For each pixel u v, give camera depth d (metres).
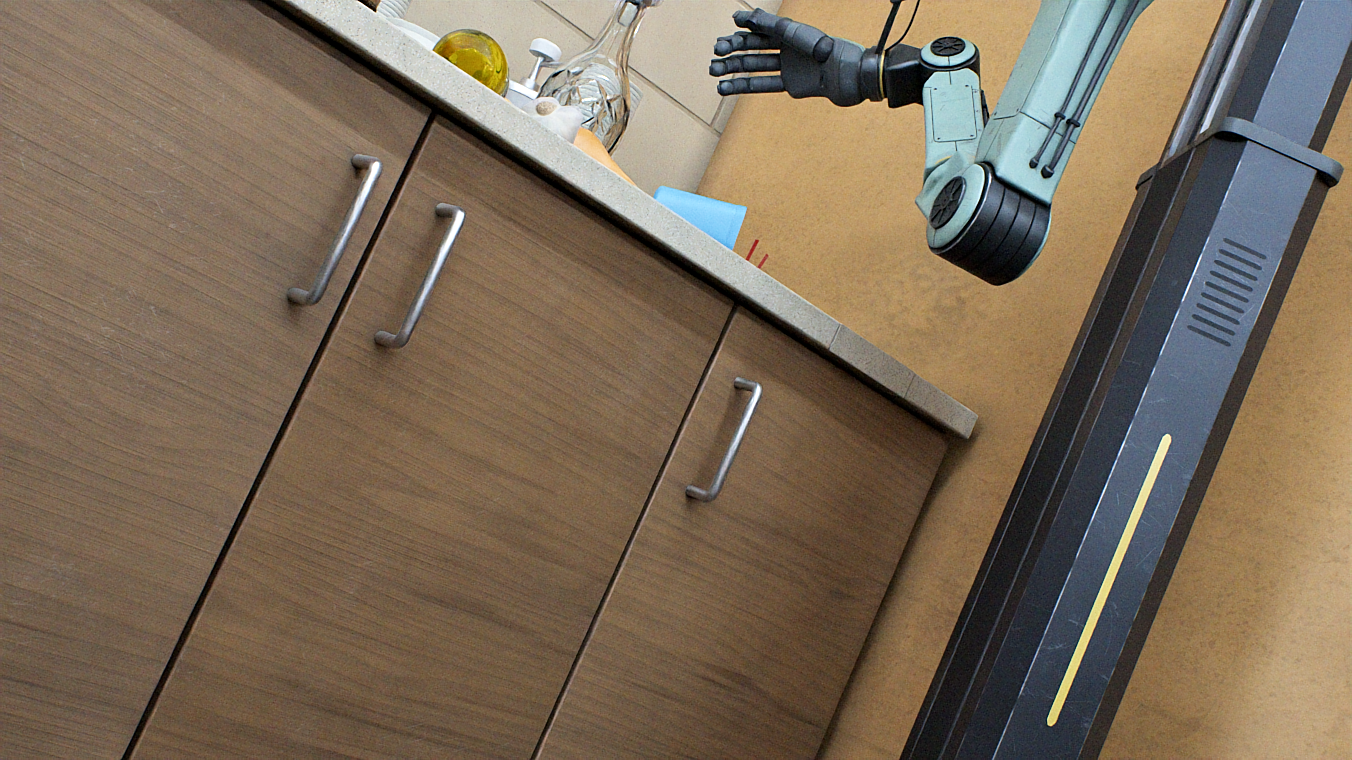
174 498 1.336
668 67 2.468
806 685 1.909
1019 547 1.505
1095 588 1.400
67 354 1.254
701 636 1.776
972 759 1.393
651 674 1.738
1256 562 1.692
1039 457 1.584
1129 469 1.412
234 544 1.381
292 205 1.352
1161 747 1.684
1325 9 1.480
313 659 1.456
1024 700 1.388
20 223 1.210
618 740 1.726
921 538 1.996
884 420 1.904
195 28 1.268
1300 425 1.718
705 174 2.554
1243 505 1.727
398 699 1.526
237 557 1.385
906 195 2.240
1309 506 1.677
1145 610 1.410
